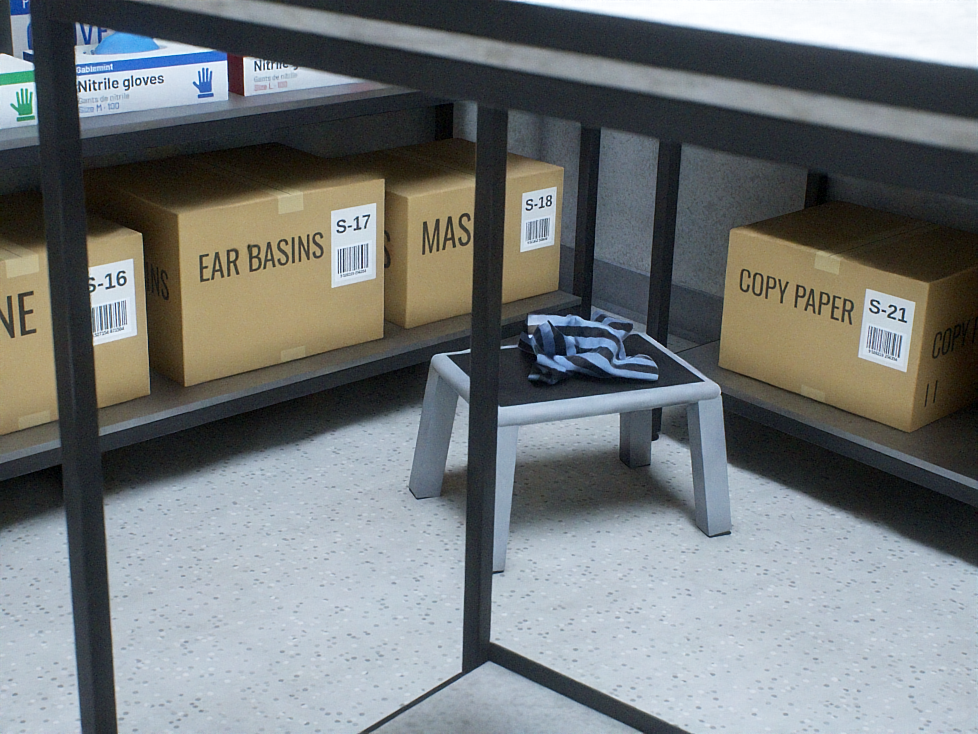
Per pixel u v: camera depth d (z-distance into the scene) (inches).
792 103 25.85
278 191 92.27
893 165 24.96
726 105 26.67
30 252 82.42
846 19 33.28
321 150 110.59
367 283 97.36
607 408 82.75
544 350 85.07
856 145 25.28
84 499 42.74
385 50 31.30
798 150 25.98
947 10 34.99
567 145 122.66
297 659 74.38
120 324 86.91
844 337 89.31
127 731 68.53
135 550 83.99
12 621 76.83
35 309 83.01
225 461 94.84
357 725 69.47
